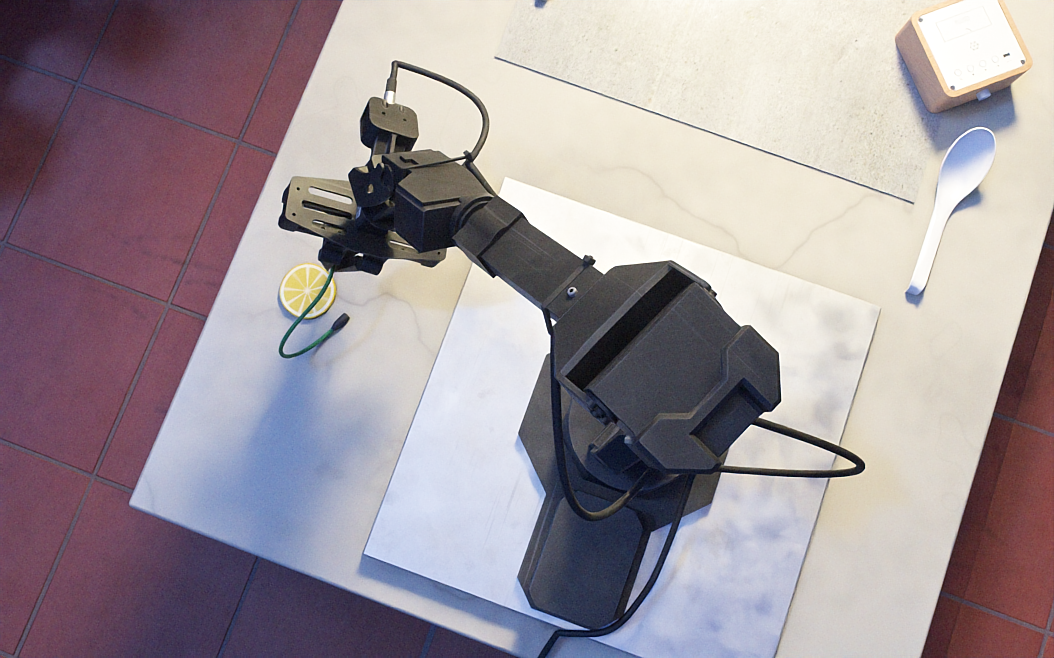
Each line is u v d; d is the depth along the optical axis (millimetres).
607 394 572
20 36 1910
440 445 1012
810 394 1018
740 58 1090
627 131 1080
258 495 1020
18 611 1739
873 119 1078
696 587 988
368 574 1007
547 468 999
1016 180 1069
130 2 1920
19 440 1787
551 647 973
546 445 1002
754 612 984
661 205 1067
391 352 1043
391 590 1004
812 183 1069
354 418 1032
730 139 1078
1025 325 1810
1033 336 1807
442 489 1005
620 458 838
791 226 1062
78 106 1887
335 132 1082
